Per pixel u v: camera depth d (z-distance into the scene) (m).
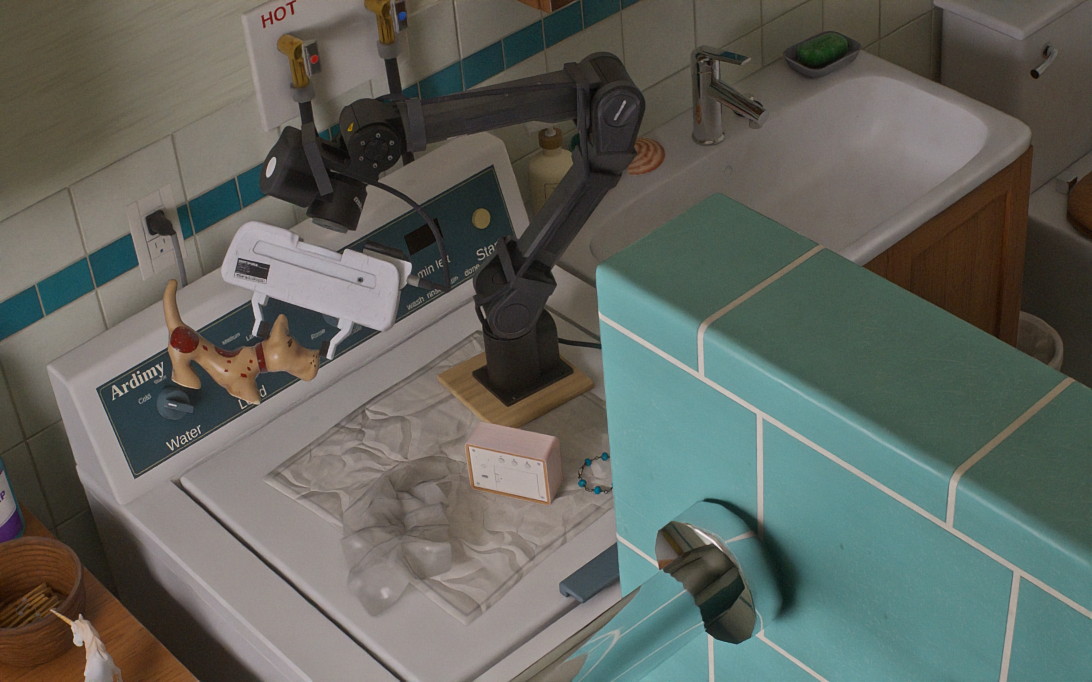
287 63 2.332
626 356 0.613
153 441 2.201
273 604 2.041
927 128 2.936
